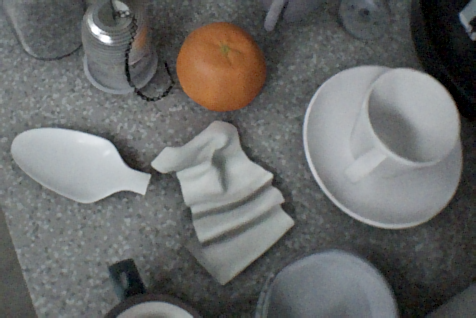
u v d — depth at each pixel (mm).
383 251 308
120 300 261
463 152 337
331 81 351
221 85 329
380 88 311
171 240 323
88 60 366
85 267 317
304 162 344
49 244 326
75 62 395
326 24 400
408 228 314
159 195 339
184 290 307
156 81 383
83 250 323
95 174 347
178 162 329
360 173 283
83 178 346
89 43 337
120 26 329
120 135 363
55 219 334
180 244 322
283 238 319
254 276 308
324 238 317
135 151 356
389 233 314
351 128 348
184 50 346
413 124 323
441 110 297
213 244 317
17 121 373
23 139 358
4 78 392
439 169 321
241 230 318
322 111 348
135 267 270
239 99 335
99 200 340
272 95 371
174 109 370
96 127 367
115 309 240
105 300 306
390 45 387
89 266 318
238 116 365
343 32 395
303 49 389
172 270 314
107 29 328
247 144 353
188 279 310
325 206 327
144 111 371
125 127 366
